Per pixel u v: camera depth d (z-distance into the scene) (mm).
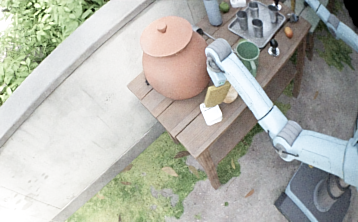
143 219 1859
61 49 1320
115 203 2025
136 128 1851
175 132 1152
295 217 1186
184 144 1108
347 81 1240
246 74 690
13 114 1306
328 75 1397
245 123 1416
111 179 2111
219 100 961
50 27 2734
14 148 1414
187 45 935
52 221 2098
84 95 1428
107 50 1301
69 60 1239
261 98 676
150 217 1839
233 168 1661
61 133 1527
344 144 381
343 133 1202
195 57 941
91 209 2110
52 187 1814
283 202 1271
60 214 2085
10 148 1398
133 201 1956
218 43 716
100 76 1395
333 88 1343
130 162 2086
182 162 1880
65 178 1821
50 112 1385
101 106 1546
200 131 1092
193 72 960
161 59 978
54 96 1331
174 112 1193
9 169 1495
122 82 1502
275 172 1480
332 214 945
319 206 1018
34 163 1572
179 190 1810
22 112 1273
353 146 332
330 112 1326
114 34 1253
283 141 623
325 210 986
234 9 1235
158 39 946
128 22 1241
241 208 1527
